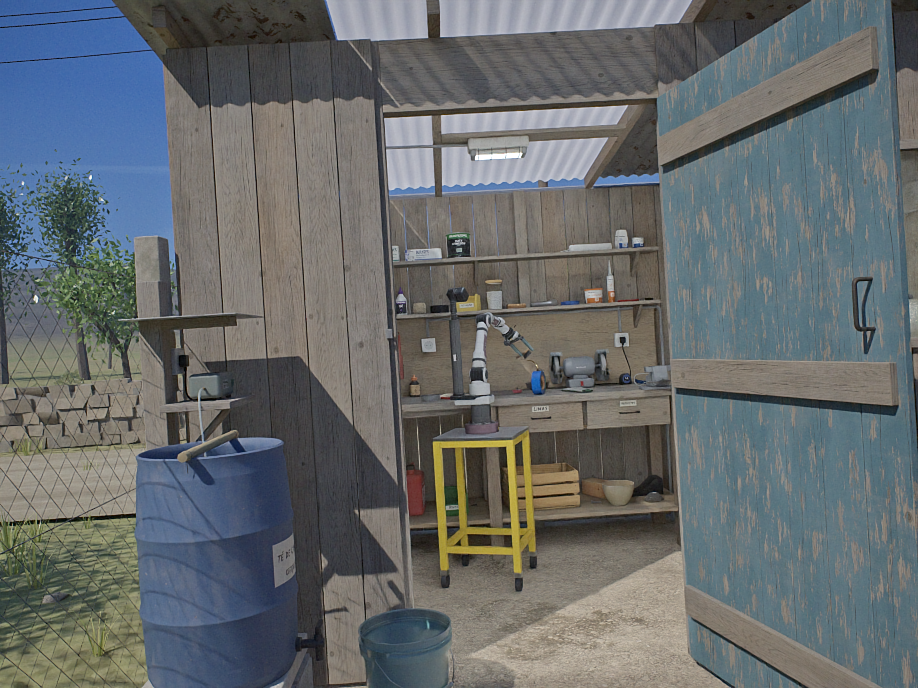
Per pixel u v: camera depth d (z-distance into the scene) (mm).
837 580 1956
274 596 1923
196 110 2635
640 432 4764
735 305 2298
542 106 2711
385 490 2657
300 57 2644
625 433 4761
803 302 2015
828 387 1916
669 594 3394
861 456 1853
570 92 2689
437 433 4729
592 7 2709
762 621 2264
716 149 2343
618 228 4756
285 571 1968
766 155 2122
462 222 4729
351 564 2654
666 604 3275
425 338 4650
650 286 4763
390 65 2671
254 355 2643
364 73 2651
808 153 1964
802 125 1981
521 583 3562
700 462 2532
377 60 2670
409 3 2584
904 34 2703
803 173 1986
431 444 4728
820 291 1953
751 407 2254
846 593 1929
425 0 2590
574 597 3431
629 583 3574
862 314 1823
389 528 2657
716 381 2379
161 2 2477
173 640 1834
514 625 3142
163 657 1851
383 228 2672
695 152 2452
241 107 2639
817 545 2019
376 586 2657
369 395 2654
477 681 2651
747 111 2156
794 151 2013
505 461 4741
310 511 2650
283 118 2643
